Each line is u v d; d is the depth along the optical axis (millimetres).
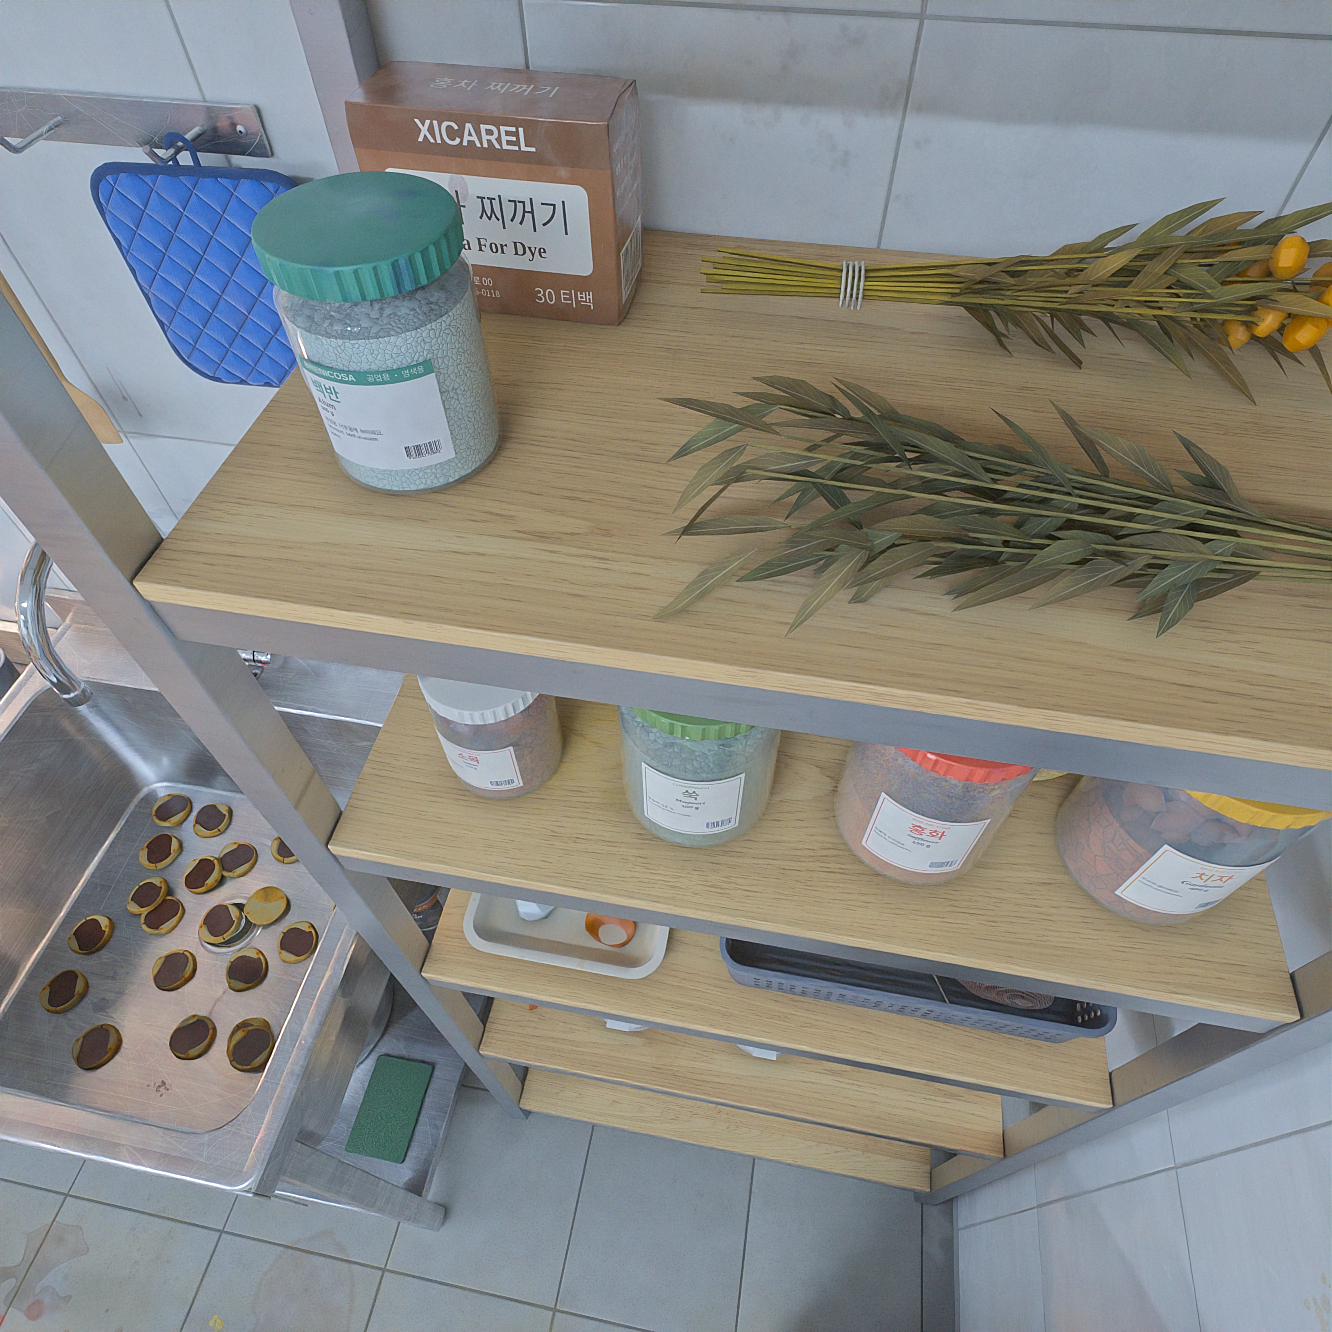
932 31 514
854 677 383
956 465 369
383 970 1148
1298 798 390
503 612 408
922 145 563
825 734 419
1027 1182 1207
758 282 530
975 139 554
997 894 634
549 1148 1567
